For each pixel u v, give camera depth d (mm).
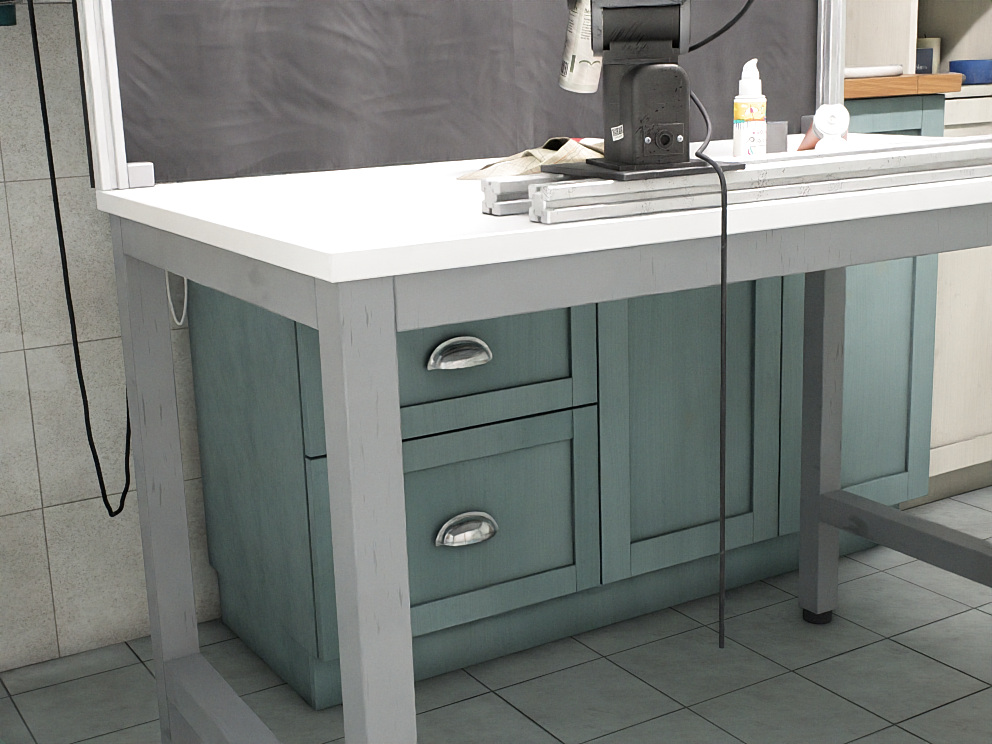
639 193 1118
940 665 2013
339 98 1643
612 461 2059
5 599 2078
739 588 2323
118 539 2154
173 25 1538
